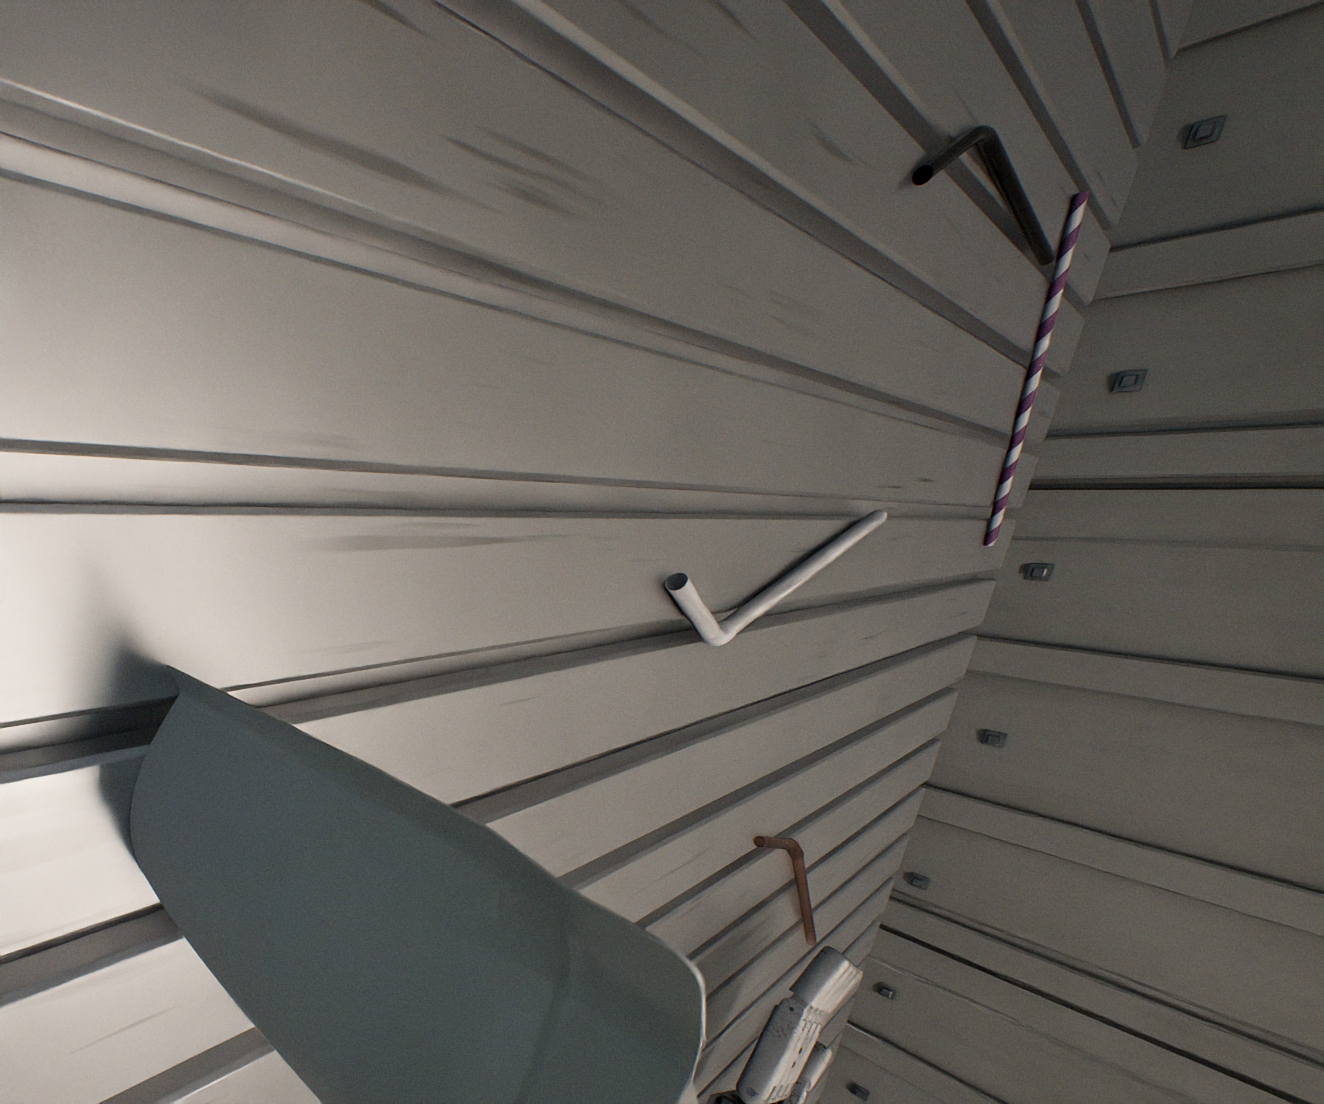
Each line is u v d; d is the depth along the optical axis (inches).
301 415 4.85
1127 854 20.91
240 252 4.28
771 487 9.52
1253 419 17.74
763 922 15.08
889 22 8.03
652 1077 2.04
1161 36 14.93
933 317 11.32
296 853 3.28
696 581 8.97
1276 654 18.12
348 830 3.09
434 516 5.88
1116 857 21.12
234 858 3.62
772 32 6.80
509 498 7.06
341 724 5.90
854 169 8.48
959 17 9.01
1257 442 17.56
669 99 6.22
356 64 4.39
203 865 3.85
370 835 2.99
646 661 8.77
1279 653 18.08
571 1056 2.25
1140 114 15.26
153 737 5.05
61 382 3.88
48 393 3.86
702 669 9.80
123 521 4.31
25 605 4.10
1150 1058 21.56
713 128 6.69
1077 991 22.47
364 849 2.99
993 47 10.39
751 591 10.06
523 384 6.08
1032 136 11.73
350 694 6.30
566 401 6.48
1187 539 18.99
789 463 9.64
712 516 8.82
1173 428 18.80
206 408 4.43
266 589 5.07
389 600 5.84
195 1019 5.83
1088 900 22.03
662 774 9.97
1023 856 23.14
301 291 4.59
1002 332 13.79
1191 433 18.39
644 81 5.97
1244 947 19.54
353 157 4.55
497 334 5.74
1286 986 19.06
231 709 4.08
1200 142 17.52
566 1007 2.29
